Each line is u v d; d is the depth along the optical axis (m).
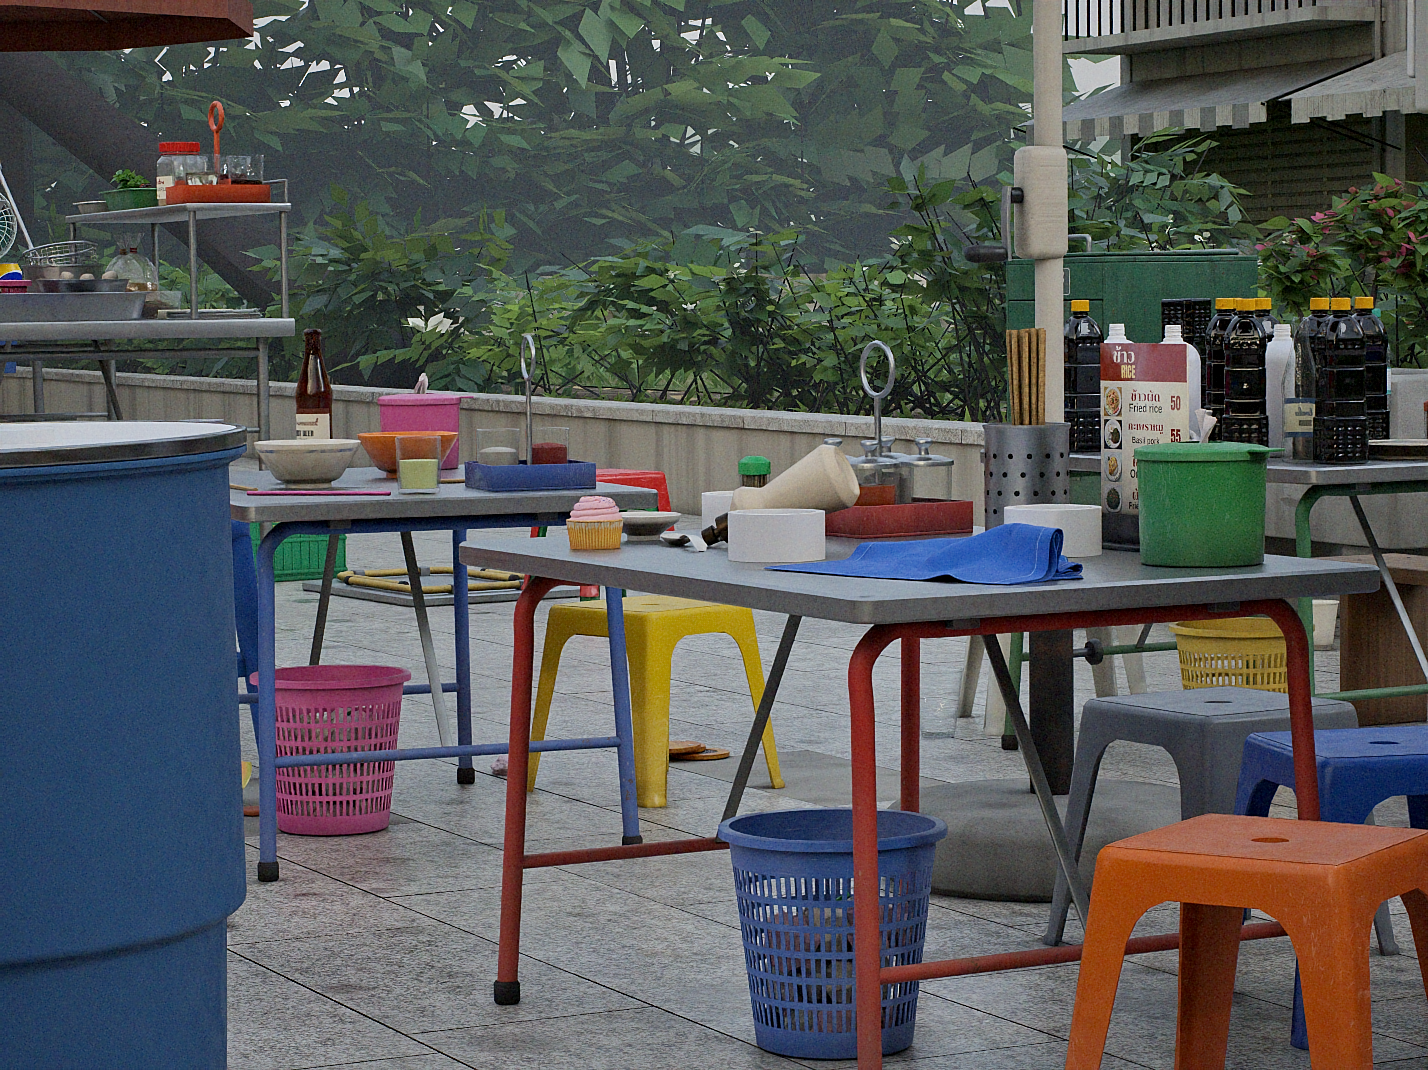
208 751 2.270
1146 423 3.654
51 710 2.167
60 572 2.166
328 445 5.012
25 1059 2.189
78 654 2.175
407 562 5.022
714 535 3.781
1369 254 8.027
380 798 5.302
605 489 4.935
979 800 4.704
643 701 5.445
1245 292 8.707
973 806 4.660
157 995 2.248
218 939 2.323
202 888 2.263
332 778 5.154
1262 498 3.437
